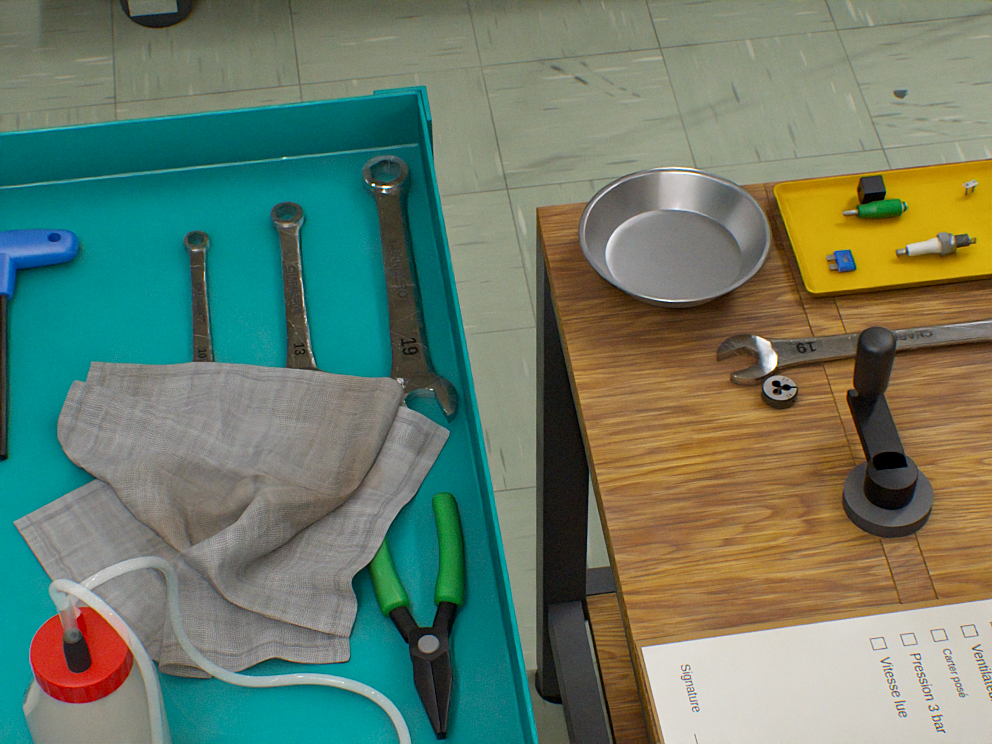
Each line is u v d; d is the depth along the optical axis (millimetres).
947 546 1465
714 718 1372
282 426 1302
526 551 2247
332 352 1344
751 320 1607
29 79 2759
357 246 1407
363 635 1202
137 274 1392
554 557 1955
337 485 1262
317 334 1355
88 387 1299
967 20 2814
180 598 1195
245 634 1200
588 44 2792
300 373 1322
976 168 1702
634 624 1425
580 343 1593
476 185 2618
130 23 2832
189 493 1265
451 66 2767
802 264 1637
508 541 2256
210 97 2732
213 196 1440
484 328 2460
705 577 1450
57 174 1447
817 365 1576
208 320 1358
